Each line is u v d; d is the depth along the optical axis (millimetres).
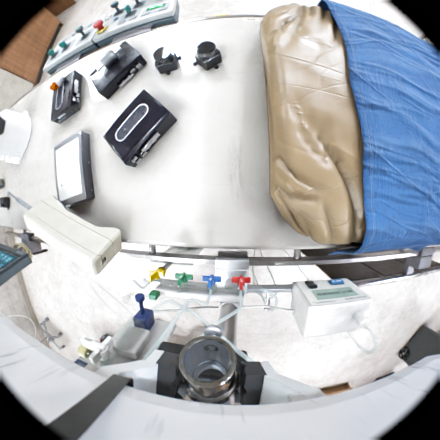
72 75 248
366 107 156
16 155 303
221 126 261
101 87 243
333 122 171
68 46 263
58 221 235
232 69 246
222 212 275
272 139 217
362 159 171
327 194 185
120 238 283
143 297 151
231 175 268
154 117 239
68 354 1557
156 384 52
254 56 238
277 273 1084
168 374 54
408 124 148
